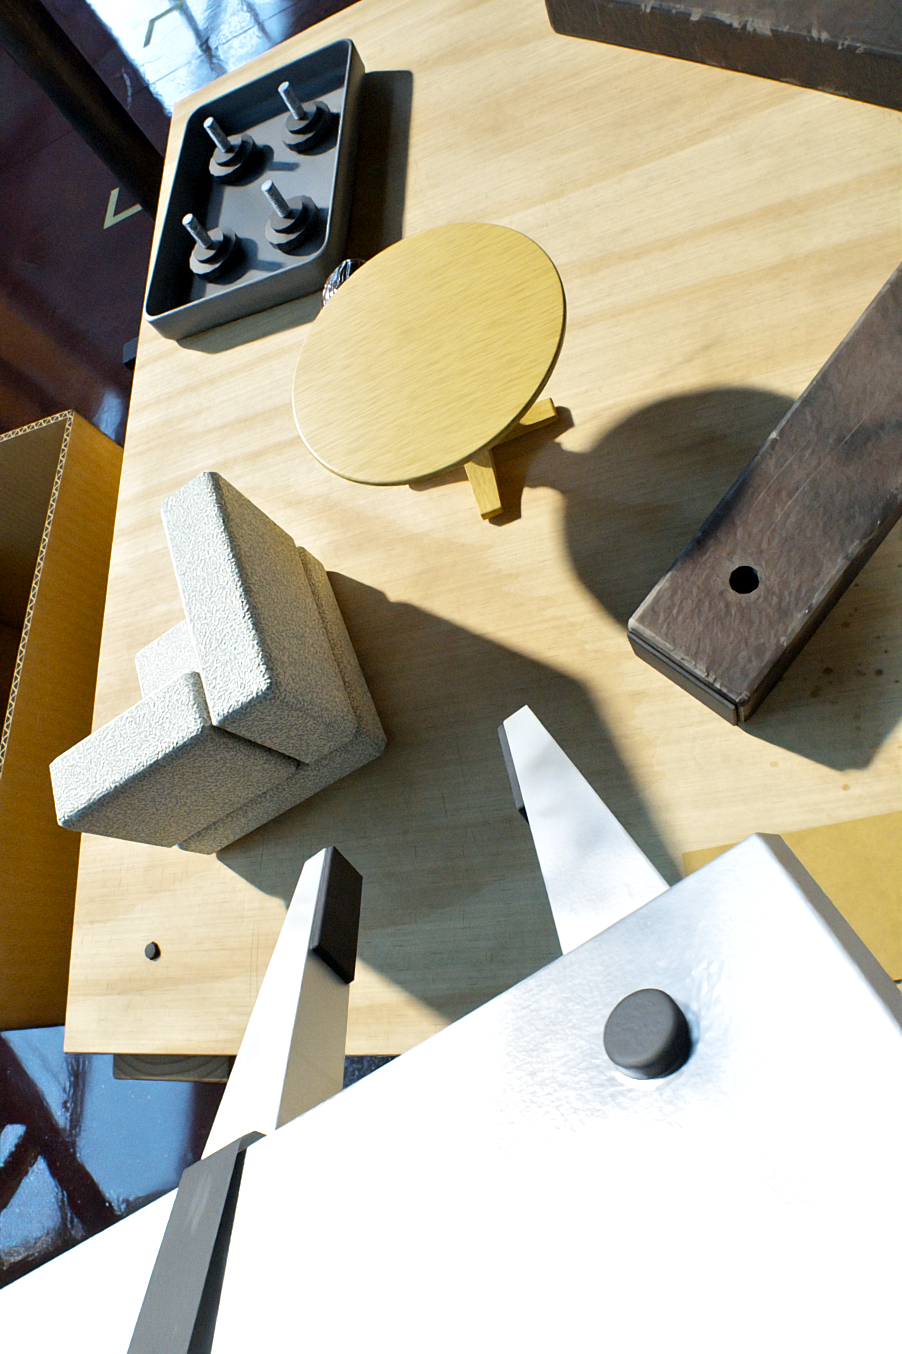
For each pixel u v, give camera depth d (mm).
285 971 136
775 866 56
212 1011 307
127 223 1633
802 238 303
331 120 438
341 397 284
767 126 325
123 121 1032
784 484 251
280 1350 50
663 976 55
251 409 399
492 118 394
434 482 339
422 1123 59
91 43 2015
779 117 324
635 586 288
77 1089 1038
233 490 283
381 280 294
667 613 254
